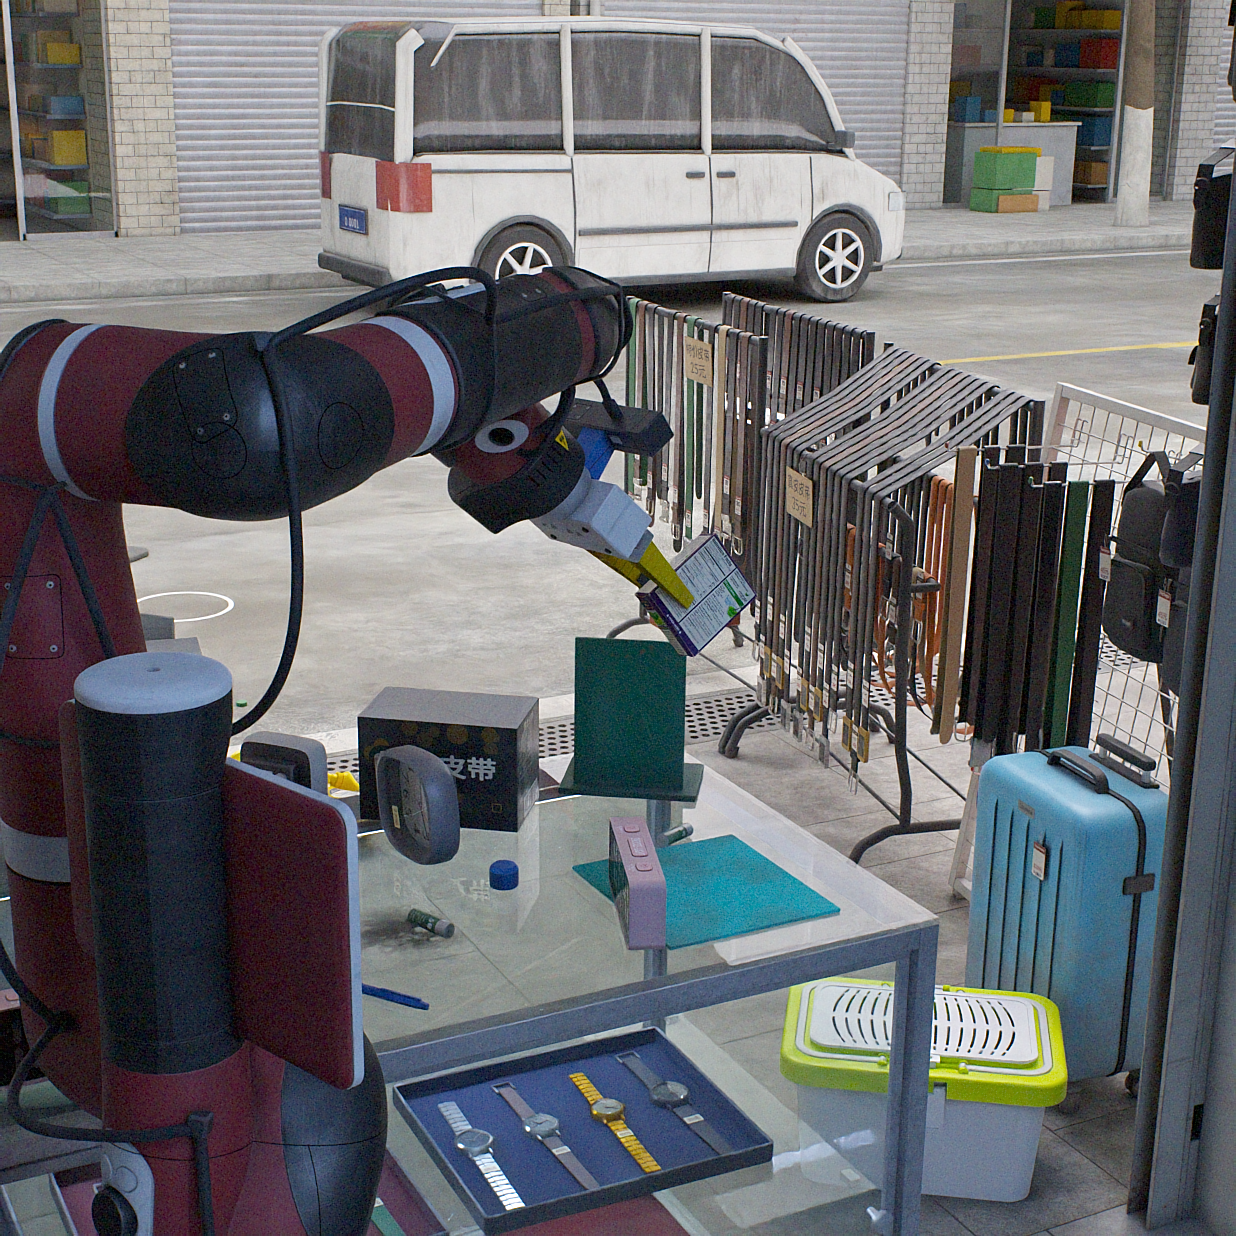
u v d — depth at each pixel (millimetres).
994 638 3677
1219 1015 2916
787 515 4548
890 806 4635
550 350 1295
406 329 1170
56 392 1094
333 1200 1102
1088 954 3198
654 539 7078
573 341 1329
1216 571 2687
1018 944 3349
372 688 5427
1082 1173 3138
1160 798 3222
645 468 5499
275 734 2003
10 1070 1496
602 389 1574
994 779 3376
